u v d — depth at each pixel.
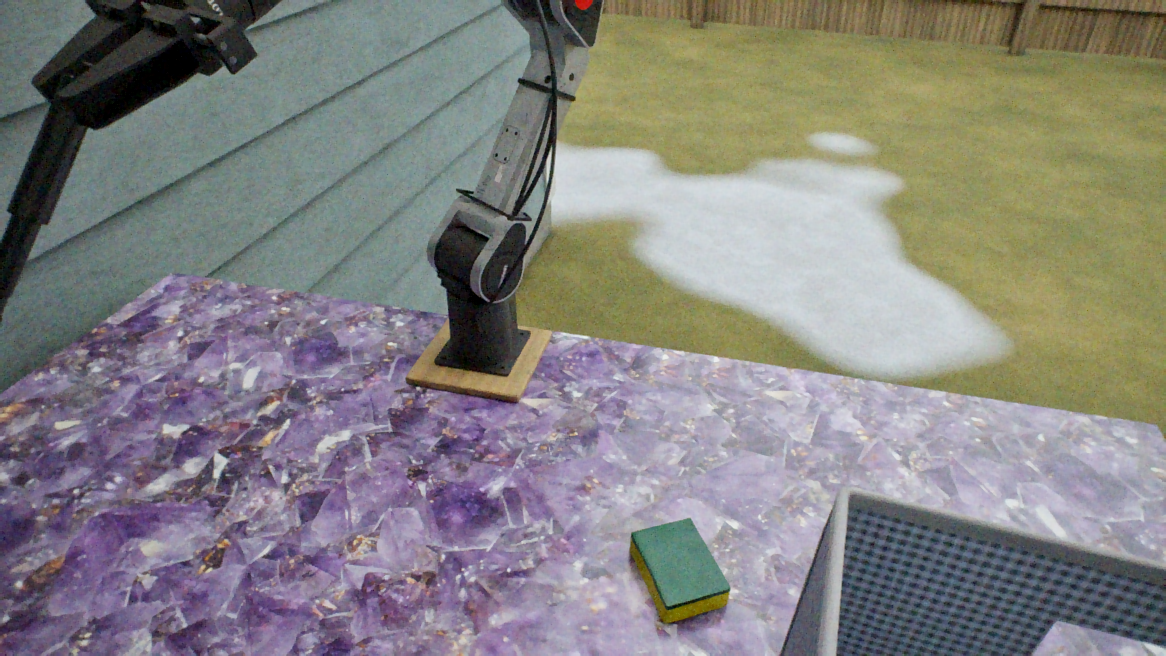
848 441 0.791
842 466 0.761
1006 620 0.383
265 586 0.628
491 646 0.588
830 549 0.344
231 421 0.795
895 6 5.732
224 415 0.802
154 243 1.088
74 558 0.647
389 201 1.727
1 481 0.718
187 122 1.108
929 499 0.726
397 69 1.681
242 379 0.853
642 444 0.780
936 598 0.391
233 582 0.631
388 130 1.669
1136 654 0.595
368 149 1.599
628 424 0.806
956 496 0.730
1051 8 5.484
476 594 0.627
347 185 1.561
